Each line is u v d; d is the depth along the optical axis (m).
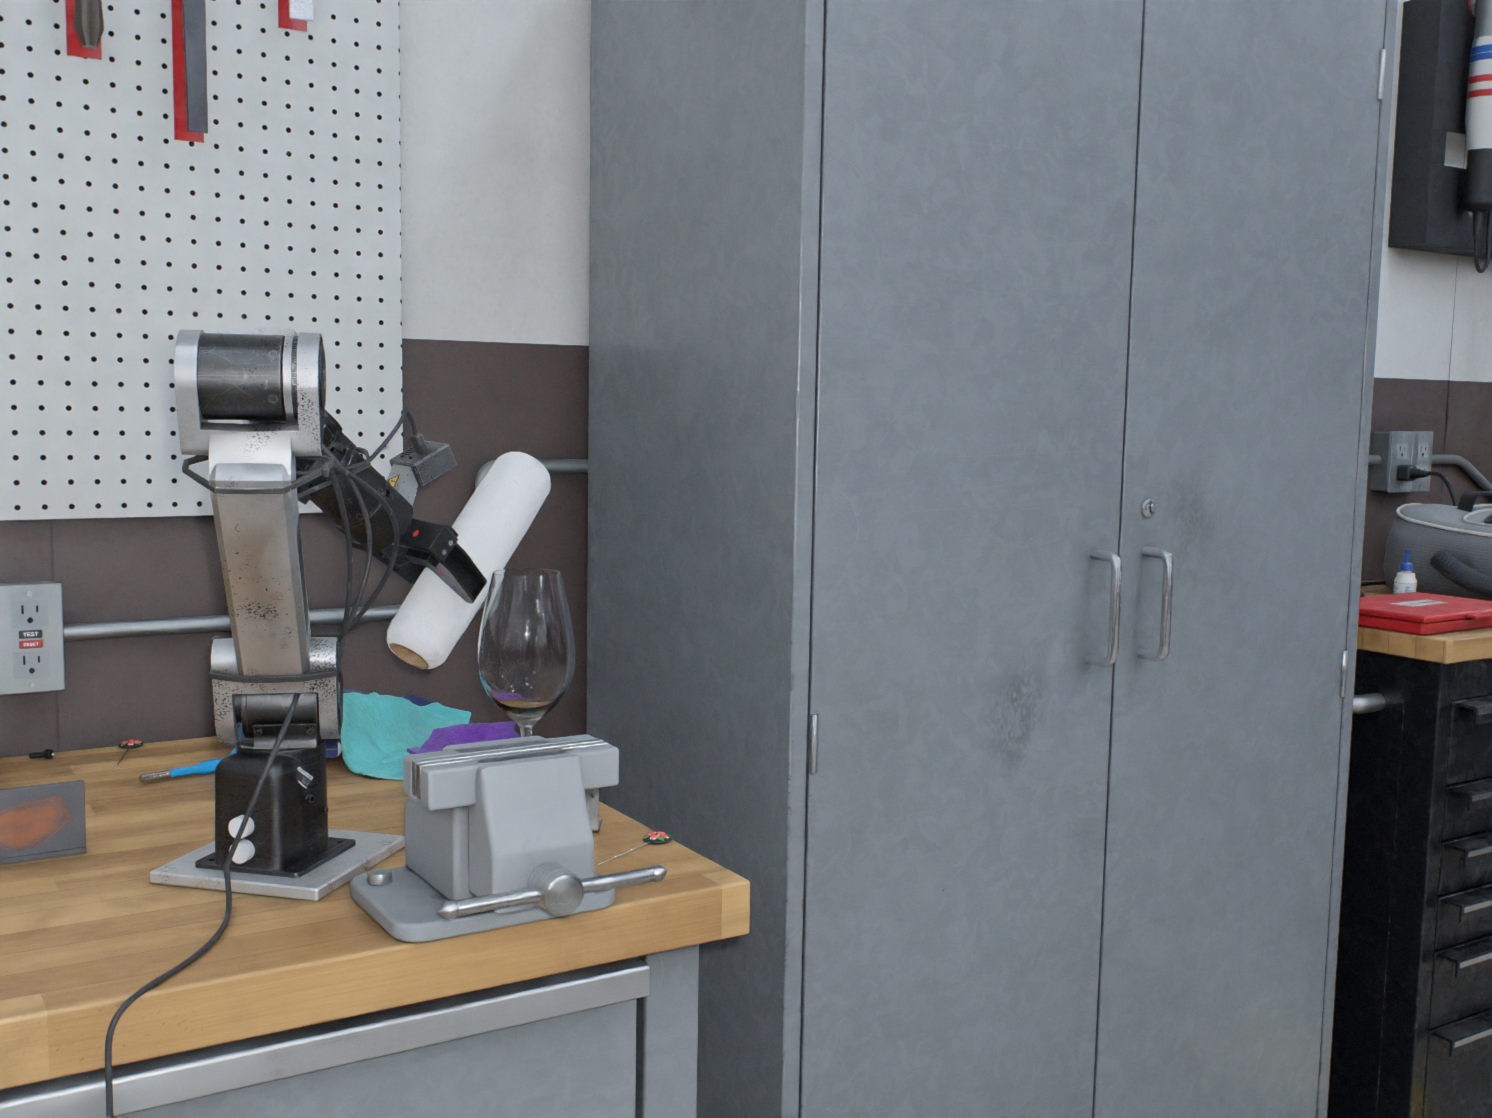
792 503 1.441
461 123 1.725
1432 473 2.634
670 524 1.649
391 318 1.687
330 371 1.656
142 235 1.537
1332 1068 2.118
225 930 1.026
